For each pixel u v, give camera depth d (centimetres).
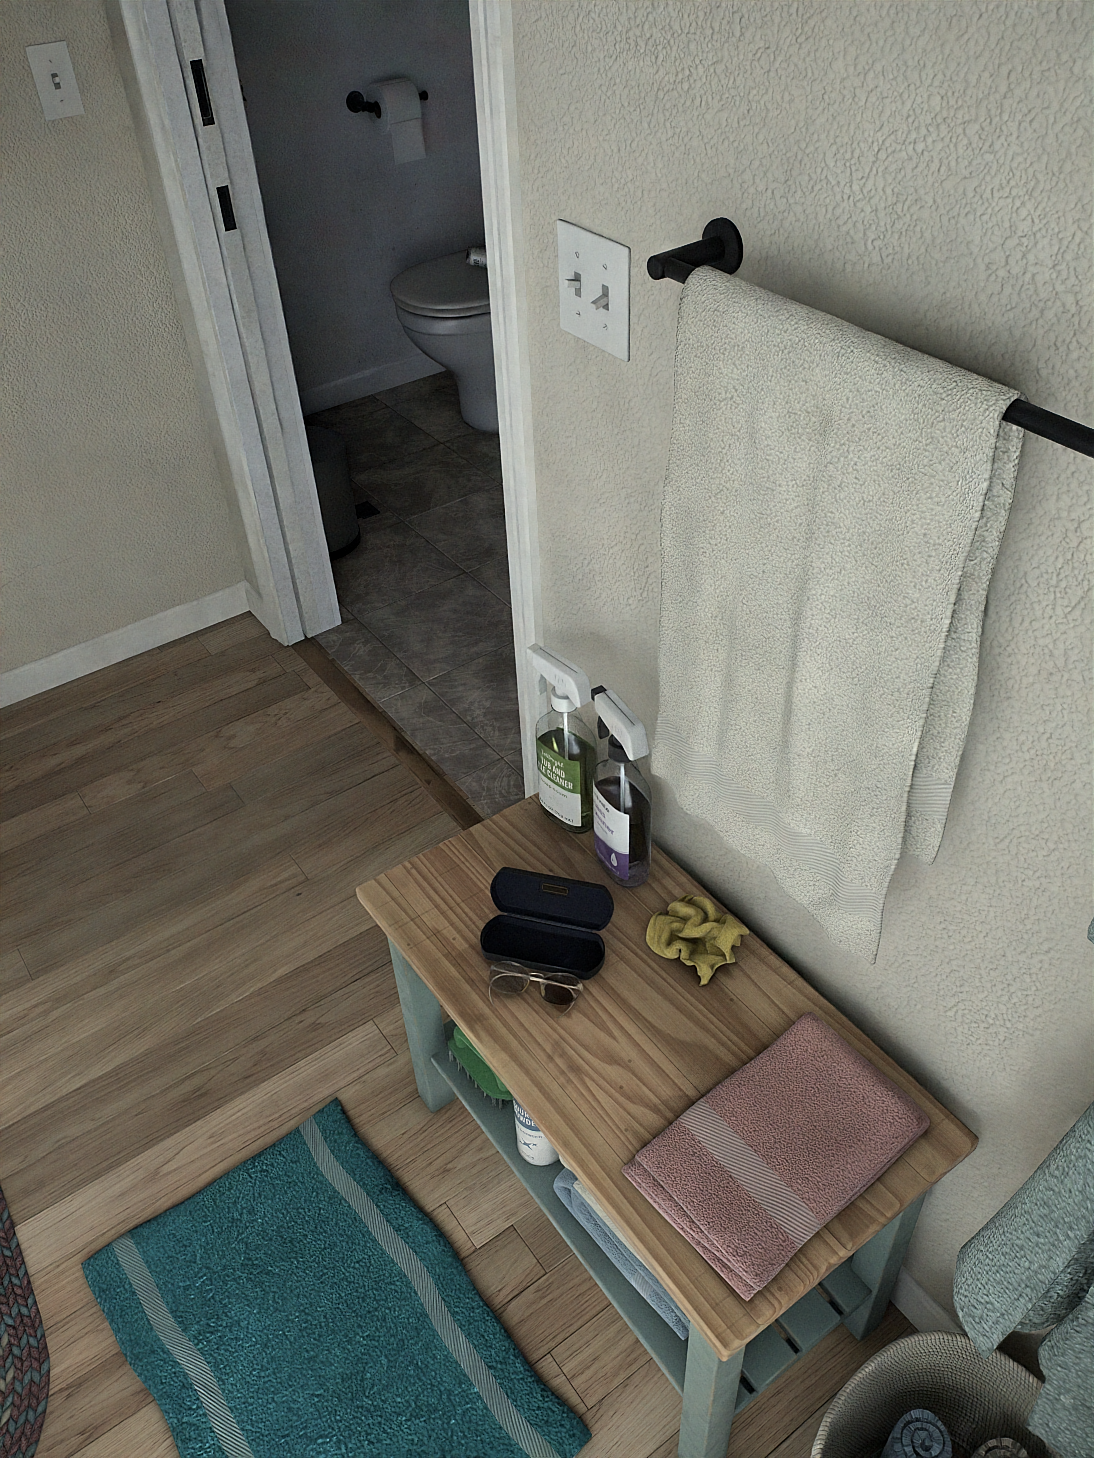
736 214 99.0
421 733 243.4
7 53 195.3
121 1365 151.2
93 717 251.4
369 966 198.3
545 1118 123.9
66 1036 189.8
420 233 350.1
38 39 196.9
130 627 263.9
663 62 98.7
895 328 90.2
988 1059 117.8
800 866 116.6
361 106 312.3
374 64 316.4
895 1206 115.3
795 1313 139.5
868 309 91.6
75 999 195.5
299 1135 173.8
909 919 119.1
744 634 107.4
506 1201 166.0
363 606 279.4
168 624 268.7
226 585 273.9
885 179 85.4
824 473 89.3
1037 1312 99.6
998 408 75.8
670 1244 113.2
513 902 143.1
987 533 84.1
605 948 140.6
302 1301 155.9
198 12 190.6
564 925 141.3
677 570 112.6
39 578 246.1
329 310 345.7
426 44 321.8
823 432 90.1
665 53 98.1
